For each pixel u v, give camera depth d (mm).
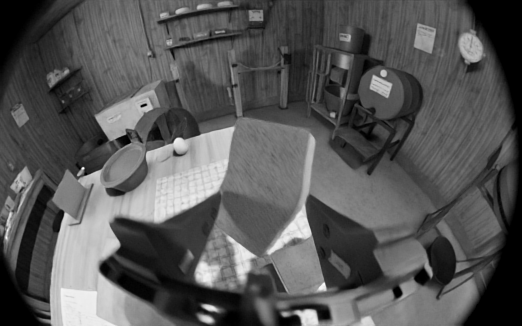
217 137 520
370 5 853
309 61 2145
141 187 381
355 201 1147
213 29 1465
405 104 755
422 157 1030
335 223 71
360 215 1046
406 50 801
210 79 1928
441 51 427
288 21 1605
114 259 50
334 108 1723
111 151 1525
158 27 1199
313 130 1928
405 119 1100
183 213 83
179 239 68
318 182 1342
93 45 913
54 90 871
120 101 1138
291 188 94
